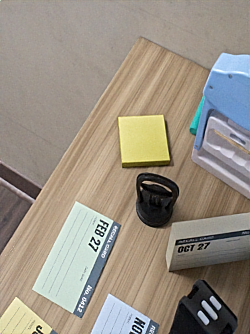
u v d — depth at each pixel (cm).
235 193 70.3
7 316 59.7
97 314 60.4
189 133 75.6
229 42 77.5
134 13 84.5
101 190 69.7
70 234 65.7
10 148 144.1
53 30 99.2
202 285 48.8
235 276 63.7
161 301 61.6
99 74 100.1
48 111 119.8
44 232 65.9
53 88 112.3
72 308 60.6
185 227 58.4
